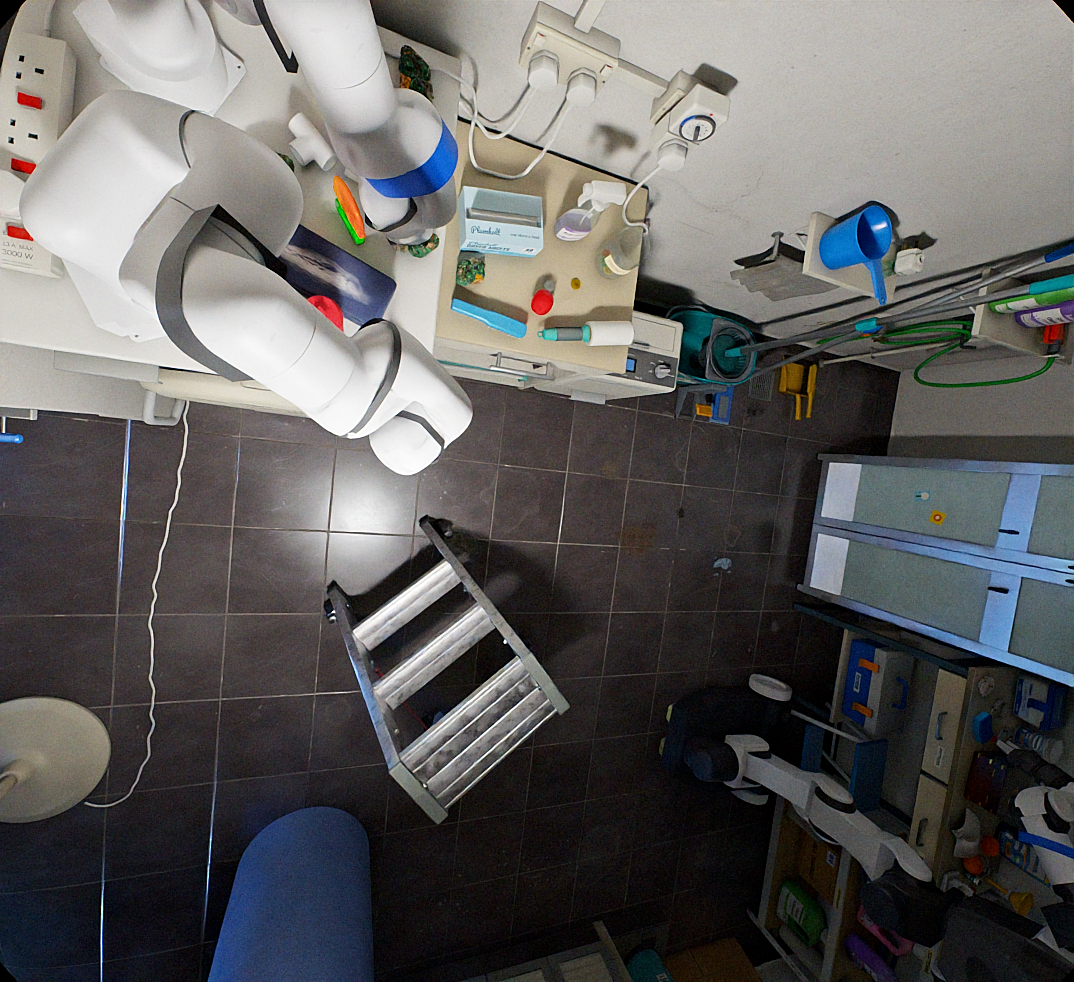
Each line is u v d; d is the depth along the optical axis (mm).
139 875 1656
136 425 1516
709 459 2312
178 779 1665
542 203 1086
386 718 1269
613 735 2291
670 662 2363
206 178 380
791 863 2646
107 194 465
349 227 770
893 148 958
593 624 2185
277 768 1775
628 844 2396
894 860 1640
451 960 2117
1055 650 1638
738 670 2528
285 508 1691
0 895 1518
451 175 575
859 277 1275
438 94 811
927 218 1180
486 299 1066
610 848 2359
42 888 1559
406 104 511
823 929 2438
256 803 1763
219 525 1626
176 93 650
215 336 348
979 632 1833
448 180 577
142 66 616
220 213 376
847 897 2249
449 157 561
